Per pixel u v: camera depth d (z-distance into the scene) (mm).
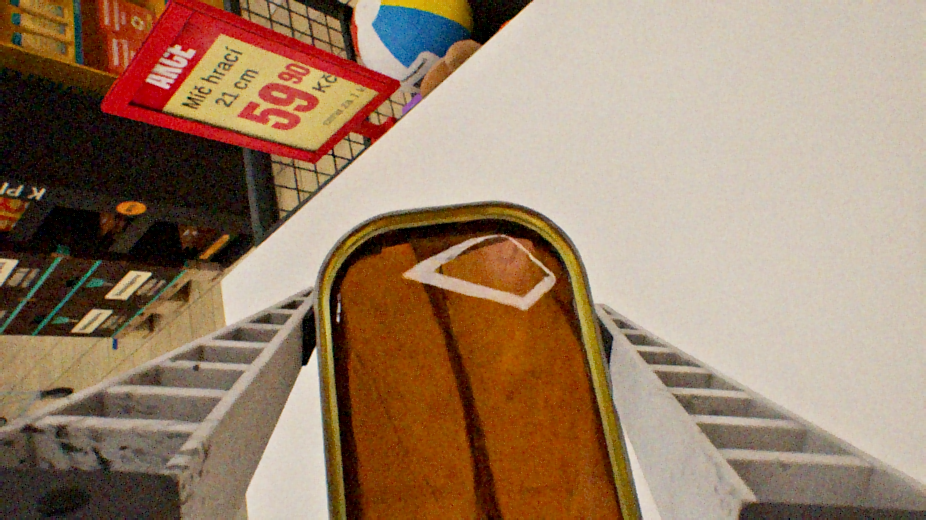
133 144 2214
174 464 80
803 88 407
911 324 357
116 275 2562
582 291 153
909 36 372
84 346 3820
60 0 2530
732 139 434
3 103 1976
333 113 709
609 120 500
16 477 76
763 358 407
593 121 510
